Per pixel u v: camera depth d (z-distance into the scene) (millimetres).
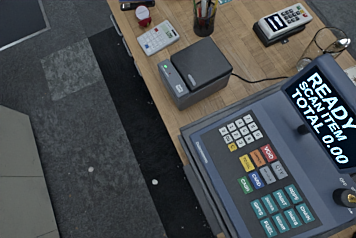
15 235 1137
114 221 1521
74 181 1630
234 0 835
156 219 1497
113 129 1715
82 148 1697
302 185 483
